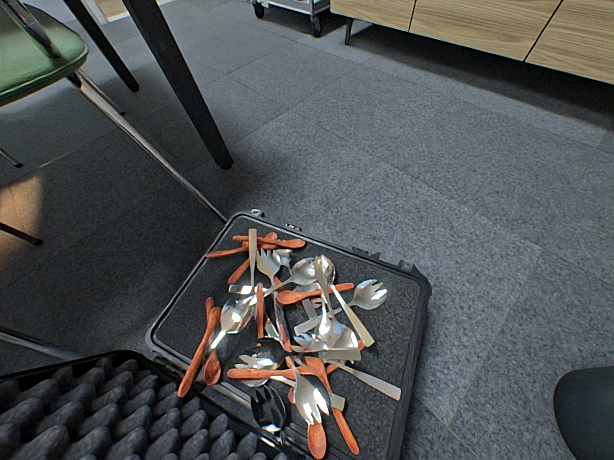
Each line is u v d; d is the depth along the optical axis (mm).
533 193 667
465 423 416
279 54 1254
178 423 291
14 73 261
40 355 525
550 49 719
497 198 667
